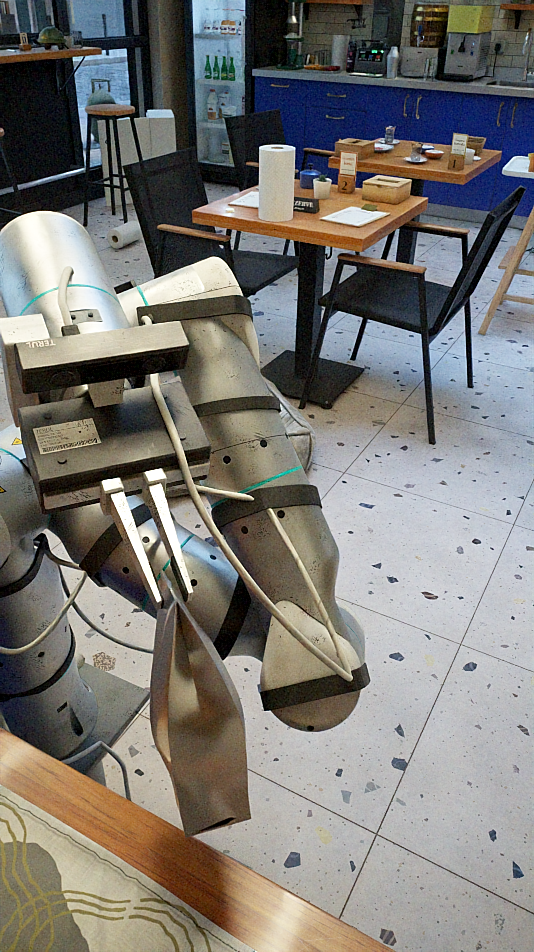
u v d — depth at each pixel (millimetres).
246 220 2602
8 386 604
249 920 507
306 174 2973
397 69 5187
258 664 1867
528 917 1370
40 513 804
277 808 1541
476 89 4934
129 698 1048
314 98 5522
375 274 3031
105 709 1031
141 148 5549
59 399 591
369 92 5311
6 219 5089
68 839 552
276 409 750
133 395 585
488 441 2810
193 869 536
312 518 726
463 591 2107
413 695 1794
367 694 1794
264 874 1427
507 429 2889
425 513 2417
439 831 1506
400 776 1609
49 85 5109
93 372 534
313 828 1506
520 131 4964
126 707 1035
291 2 5463
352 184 2940
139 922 504
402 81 5132
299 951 492
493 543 2293
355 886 1411
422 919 1363
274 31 5781
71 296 605
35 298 610
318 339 2796
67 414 561
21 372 507
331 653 694
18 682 886
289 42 5598
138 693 1055
